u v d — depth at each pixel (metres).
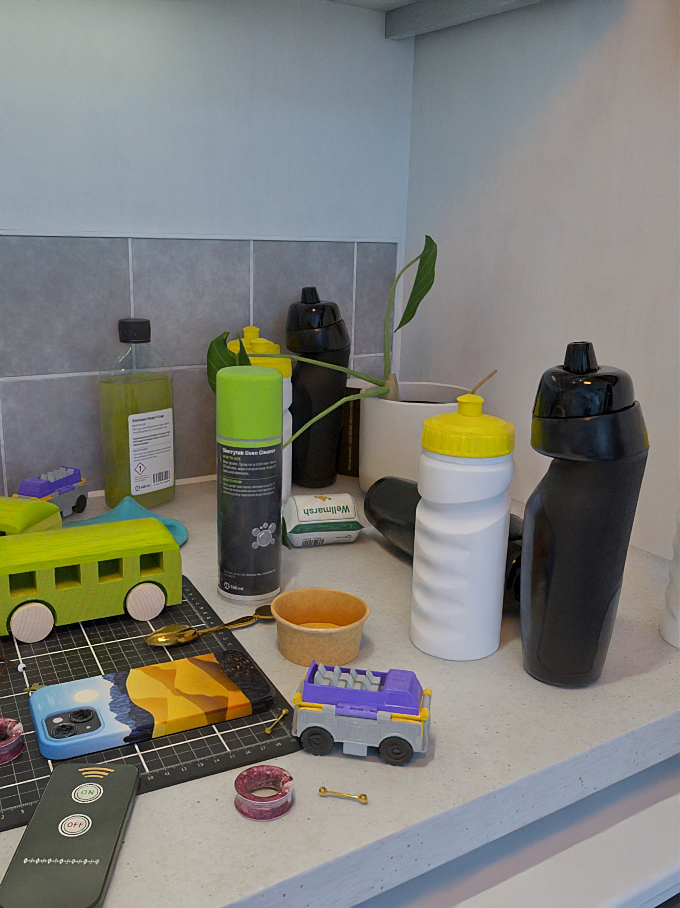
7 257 0.893
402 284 1.182
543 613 0.596
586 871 0.535
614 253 0.875
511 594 0.699
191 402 1.045
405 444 0.948
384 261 1.148
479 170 1.028
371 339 1.166
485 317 1.050
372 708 0.513
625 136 0.848
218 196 1.009
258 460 0.696
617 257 0.873
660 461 0.858
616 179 0.863
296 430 1.034
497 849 0.551
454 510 0.619
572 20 0.886
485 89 1.004
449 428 0.612
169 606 0.715
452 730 0.555
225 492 0.708
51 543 0.654
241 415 0.685
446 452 0.608
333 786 0.496
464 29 1.022
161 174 0.967
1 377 0.919
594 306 0.905
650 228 0.836
